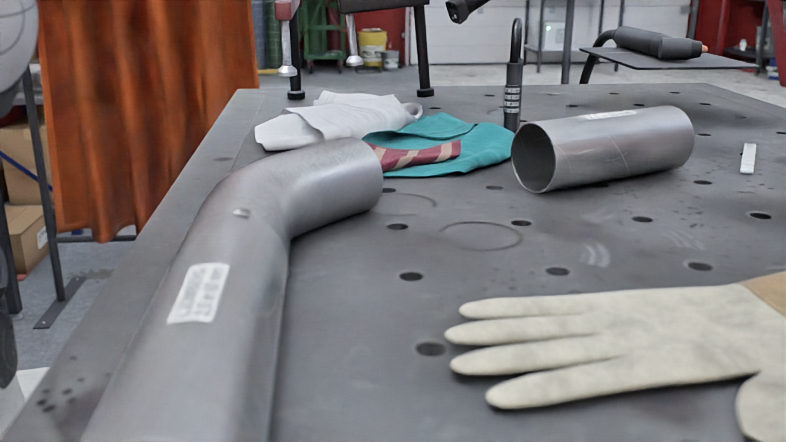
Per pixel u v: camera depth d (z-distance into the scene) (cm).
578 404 35.6
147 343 29.3
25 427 33.9
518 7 813.8
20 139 303.5
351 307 45.6
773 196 67.1
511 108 86.4
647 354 37.8
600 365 36.9
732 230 58.6
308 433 33.4
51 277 271.9
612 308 42.8
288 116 88.3
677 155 71.7
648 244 55.7
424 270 51.0
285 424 34.1
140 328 32.5
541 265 51.9
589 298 44.0
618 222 60.3
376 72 769.7
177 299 32.5
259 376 29.7
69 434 33.3
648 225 59.7
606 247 55.1
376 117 85.7
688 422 34.2
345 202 58.4
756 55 754.9
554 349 38.3
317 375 38.1
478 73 766.1
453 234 57.8
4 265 50.3
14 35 39.3
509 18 816.8
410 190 68.9
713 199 66.2
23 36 40.1
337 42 789.9
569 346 38.6
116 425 23.9
